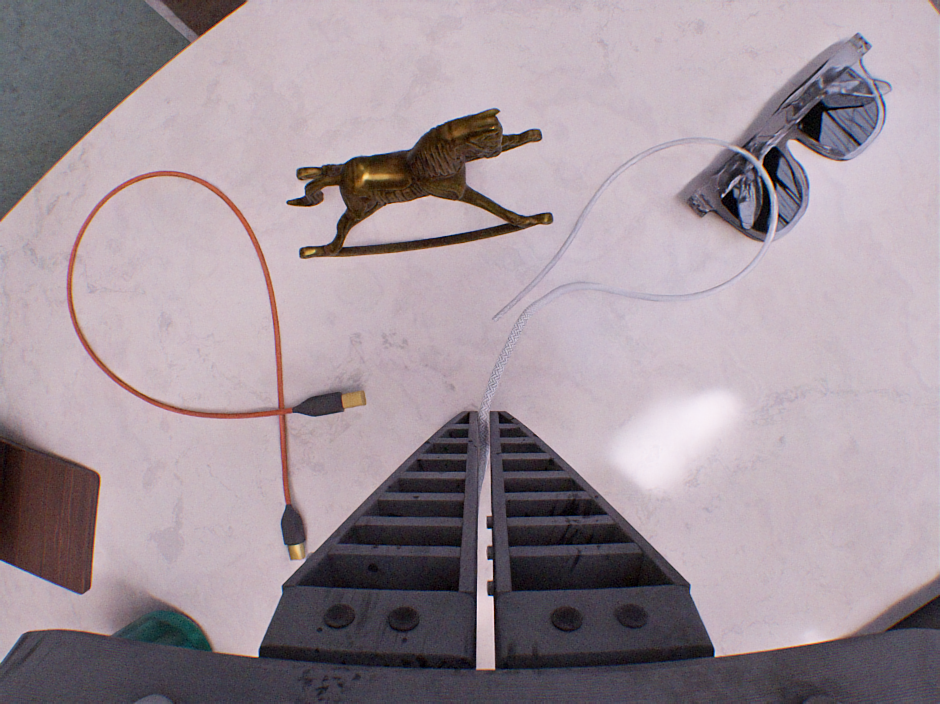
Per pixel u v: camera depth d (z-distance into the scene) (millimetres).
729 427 257
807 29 256
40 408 312
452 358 277
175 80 306
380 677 56
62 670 52
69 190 314
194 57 304
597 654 65
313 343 287
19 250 319
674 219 264
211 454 293
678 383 261
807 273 254
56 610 308
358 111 288
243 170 296
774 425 254
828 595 246
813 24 255
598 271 268
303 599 75
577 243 270
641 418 263
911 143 247
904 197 247
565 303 270
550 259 272
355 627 70
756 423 256
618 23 270
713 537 256
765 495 254
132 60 397
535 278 270
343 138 288
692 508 258
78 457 307
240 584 289
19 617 313
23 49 318
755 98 260
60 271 313
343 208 287
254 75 298
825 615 246
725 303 259
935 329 243
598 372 267
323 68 292
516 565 87
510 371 273
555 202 272
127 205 307
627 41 269
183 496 295
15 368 317
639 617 70
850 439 248
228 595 290
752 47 260
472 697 53
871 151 250
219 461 292
